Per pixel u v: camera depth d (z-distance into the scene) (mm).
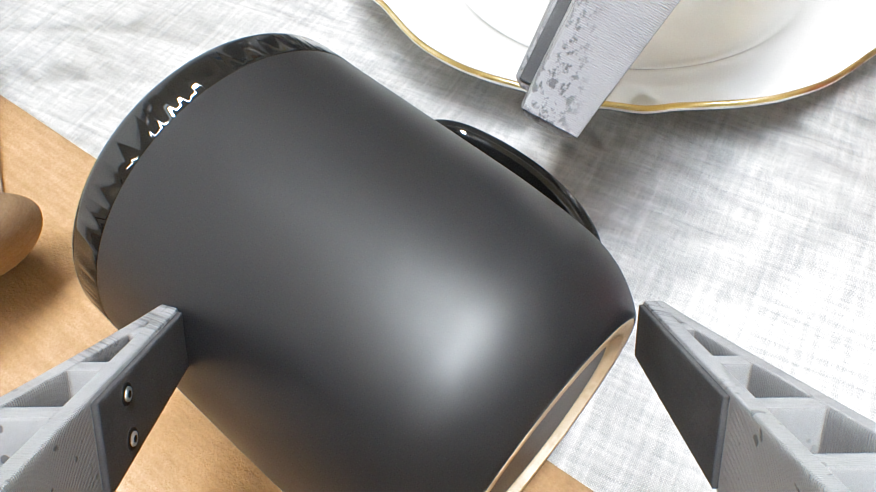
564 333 129
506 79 284
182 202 141
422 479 124
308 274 131
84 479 102
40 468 90
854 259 269
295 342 130
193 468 230
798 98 317
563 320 130
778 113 313
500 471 127
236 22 365
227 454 233
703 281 266
